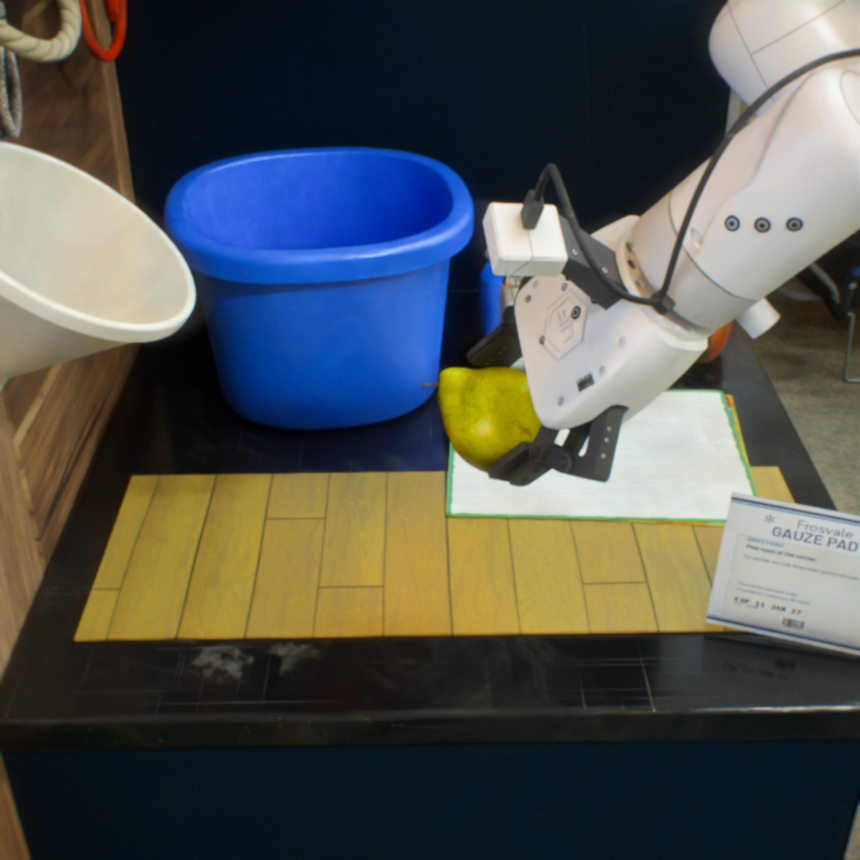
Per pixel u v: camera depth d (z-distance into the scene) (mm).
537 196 586
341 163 1135
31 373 864
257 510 938
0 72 714
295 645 809
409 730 761
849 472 2534
